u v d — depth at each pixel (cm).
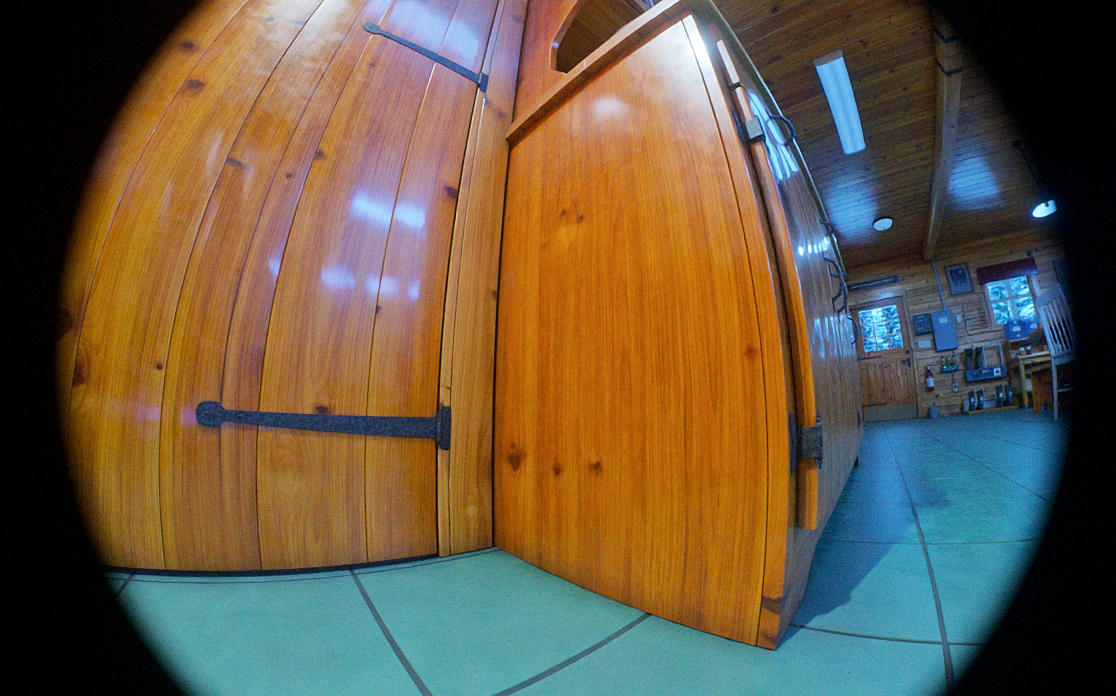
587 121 55.1
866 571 34.8
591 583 41.9
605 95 52.4
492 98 72.5
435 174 60.5
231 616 22.9
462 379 59.8
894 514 53.5
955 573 25.9
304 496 39.8
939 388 386.3
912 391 419.3
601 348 46.5
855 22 136.2
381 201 52.9
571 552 45.4
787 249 33.1
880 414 454.7
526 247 63.1
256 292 38.7
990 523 34.0
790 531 27.3
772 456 28.8
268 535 35.2
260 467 36.4
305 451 41.0
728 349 33.6
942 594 23.2
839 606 28.7
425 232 58.2
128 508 22.9
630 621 33.6
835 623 25.8
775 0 140.3
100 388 22.6
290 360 41.3
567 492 47.6
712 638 28.4
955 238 355.1
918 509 52.2
